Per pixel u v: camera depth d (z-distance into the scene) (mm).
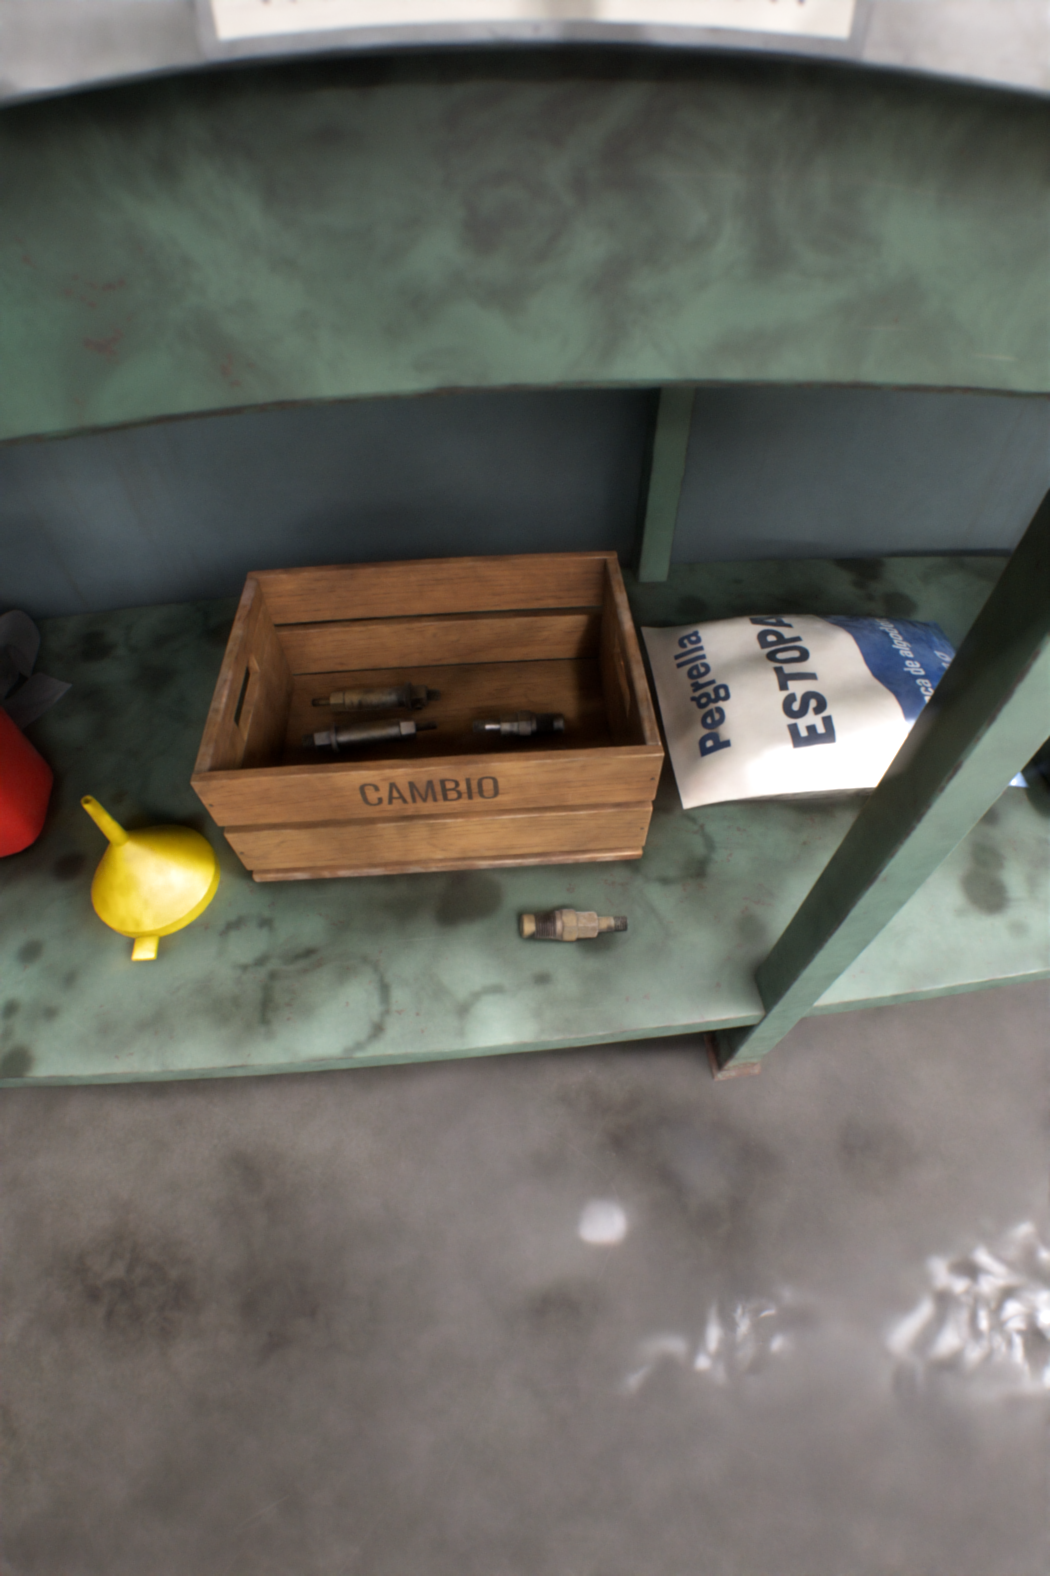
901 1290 640
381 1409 583
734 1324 627
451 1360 609
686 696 733
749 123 120
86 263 126
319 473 827
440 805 594
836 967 523
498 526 921
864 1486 542
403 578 707
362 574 699
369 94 111
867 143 123
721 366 163
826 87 115
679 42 86
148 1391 580
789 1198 694
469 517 905
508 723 745
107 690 820
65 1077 564
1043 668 265
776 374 165
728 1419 580
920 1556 505
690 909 662
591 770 571
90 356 142
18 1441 543
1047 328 157
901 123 120
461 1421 579
